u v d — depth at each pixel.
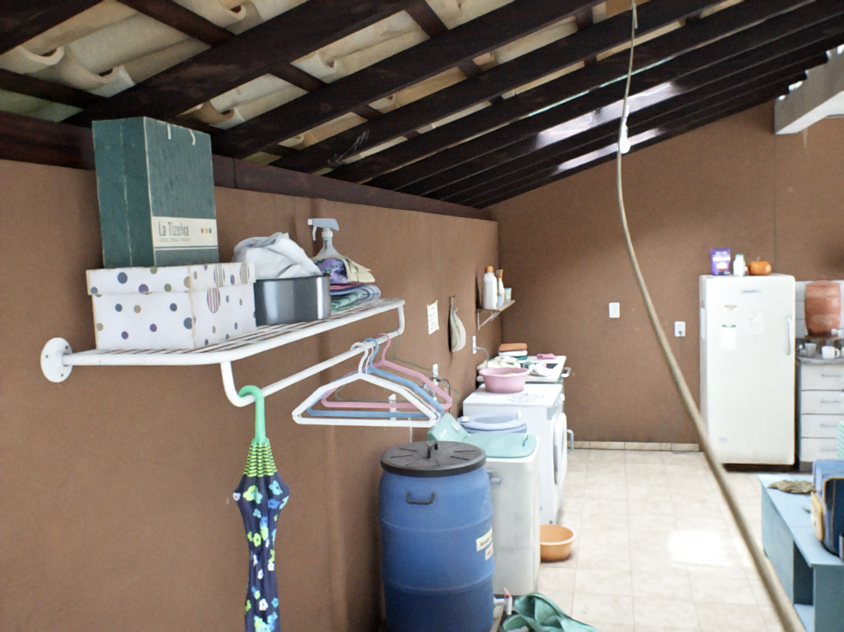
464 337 4.672
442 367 4.435
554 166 5.038
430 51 1.999
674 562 4.281
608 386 6.558
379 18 1.520
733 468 5.842
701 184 6.205
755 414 5.692
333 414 2.138
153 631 1.644
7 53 1.371
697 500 5.256
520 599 1.754
